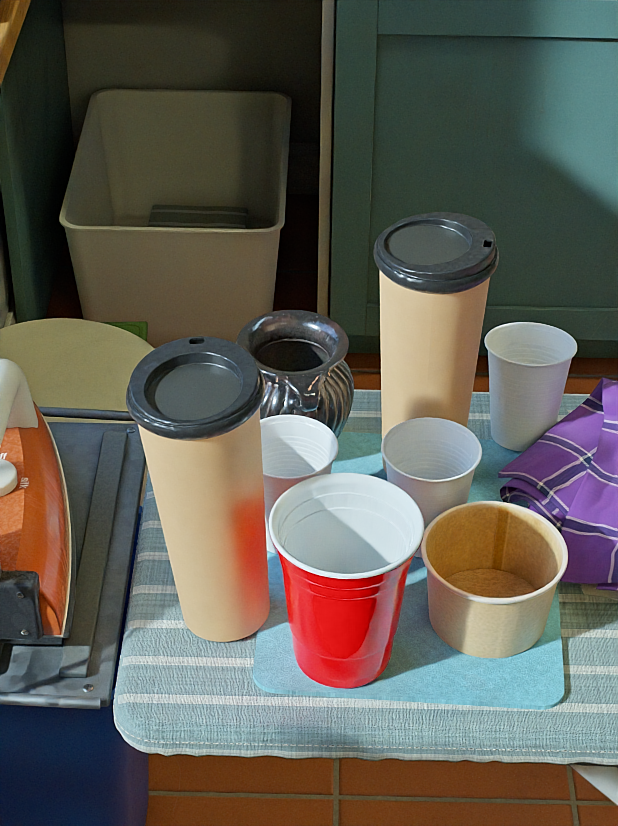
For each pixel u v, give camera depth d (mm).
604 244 2658
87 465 1297
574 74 2475
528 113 2516
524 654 1119
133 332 2541
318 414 1226
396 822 2102
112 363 1999
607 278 2698
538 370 1237
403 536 1065
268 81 3177
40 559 1108
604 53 2453
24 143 2726
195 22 3105
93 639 1144
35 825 1792
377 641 1064
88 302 2828
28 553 1106
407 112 2520
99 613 1170
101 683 1118
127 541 1229
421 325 1147
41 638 1117
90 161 2990
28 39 2743
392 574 1021
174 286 2799
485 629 1094
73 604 1160
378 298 2732
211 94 3092
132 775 1833
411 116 2524
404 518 1063
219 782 2150
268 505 1160
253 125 3125
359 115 2515
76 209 2841
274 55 3143
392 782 2152
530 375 1240
